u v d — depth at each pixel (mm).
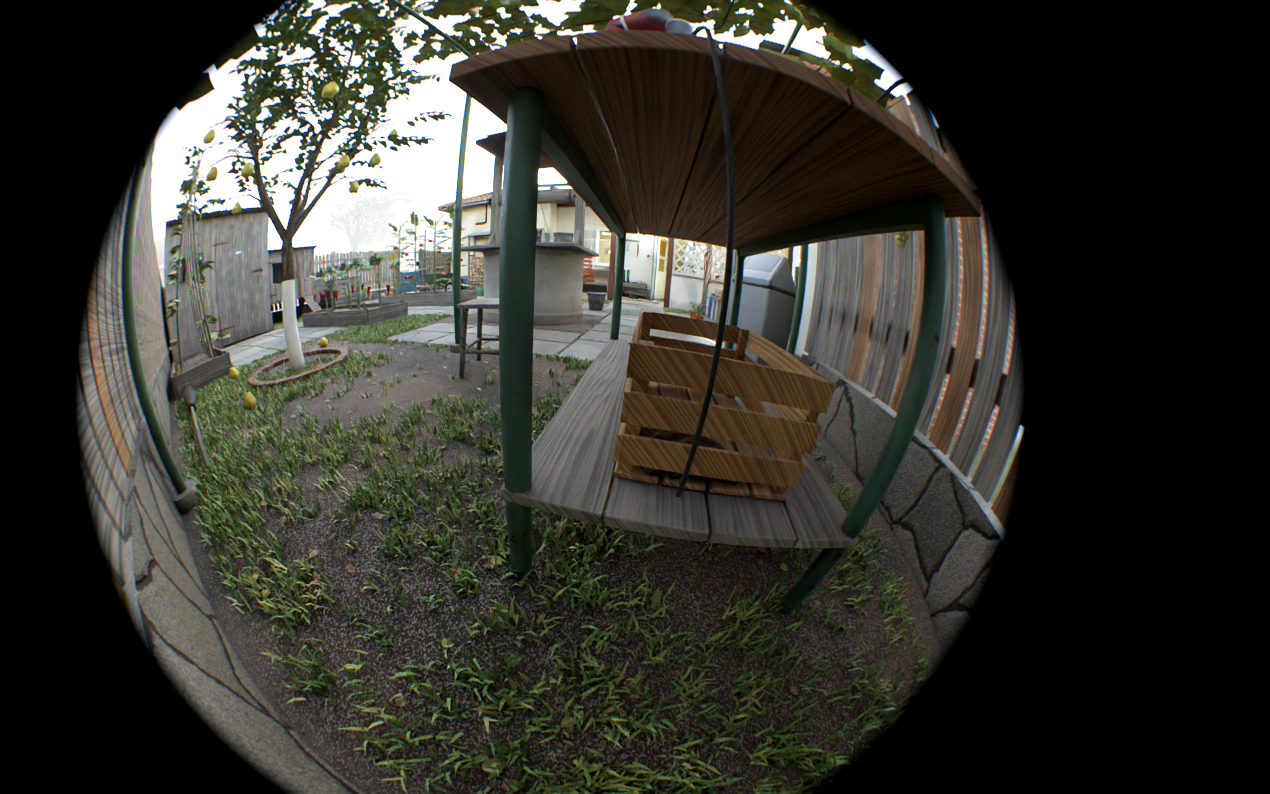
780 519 313
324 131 832
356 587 390
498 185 2774
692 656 307
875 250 523
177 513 279
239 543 342
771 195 356
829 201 262
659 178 447
